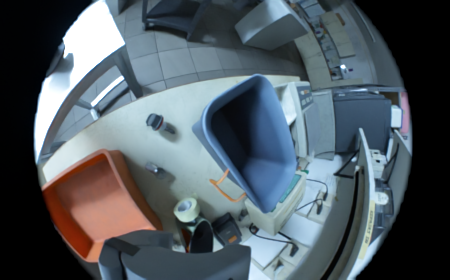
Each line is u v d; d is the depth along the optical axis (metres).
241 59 1.292
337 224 0.217
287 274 0.147
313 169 0.606
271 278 0.156
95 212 0.105
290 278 0.134
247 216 0.342
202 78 1.042
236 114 0.230
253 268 0.230
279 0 0.497
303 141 0.404
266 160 0.261
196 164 0.243
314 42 1.821
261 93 0.161
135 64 0.681
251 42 1.249
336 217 0.248
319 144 0.621
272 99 0.160
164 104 0.200
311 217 0.315
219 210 0.280
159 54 0.785
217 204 0.276
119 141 0.156
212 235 0.204
